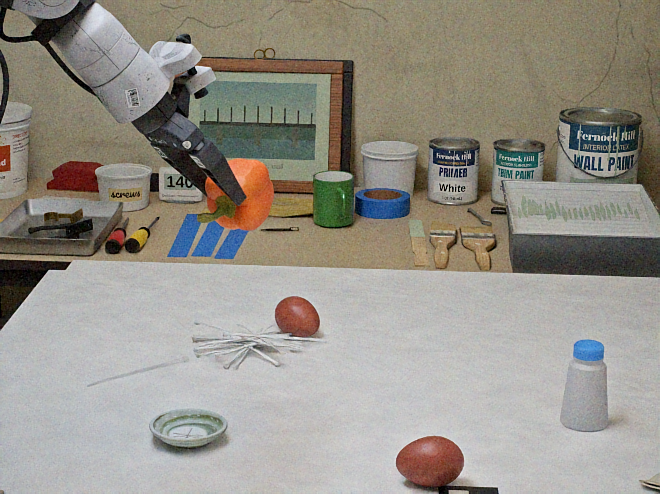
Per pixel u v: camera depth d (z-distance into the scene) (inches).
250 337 82.39
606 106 120.98
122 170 117.82
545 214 108.91
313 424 72.59
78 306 89.33
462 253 105.28
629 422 73.43
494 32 119.81
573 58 120.00
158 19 121.37
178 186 117.19
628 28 118.99
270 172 121.13
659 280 95.99
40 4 57.60
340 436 71.24
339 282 94.61
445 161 117.24
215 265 97.78
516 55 120.24
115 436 70.89
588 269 100.40
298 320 83.38
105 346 82.74
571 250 100.01
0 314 125.90
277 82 120.60
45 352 81.70
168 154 65.13
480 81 121.07
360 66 121.38
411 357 81.73
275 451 69.47
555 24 119.29
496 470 67.81
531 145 118.69
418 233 109.61
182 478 66.53
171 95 62.77
